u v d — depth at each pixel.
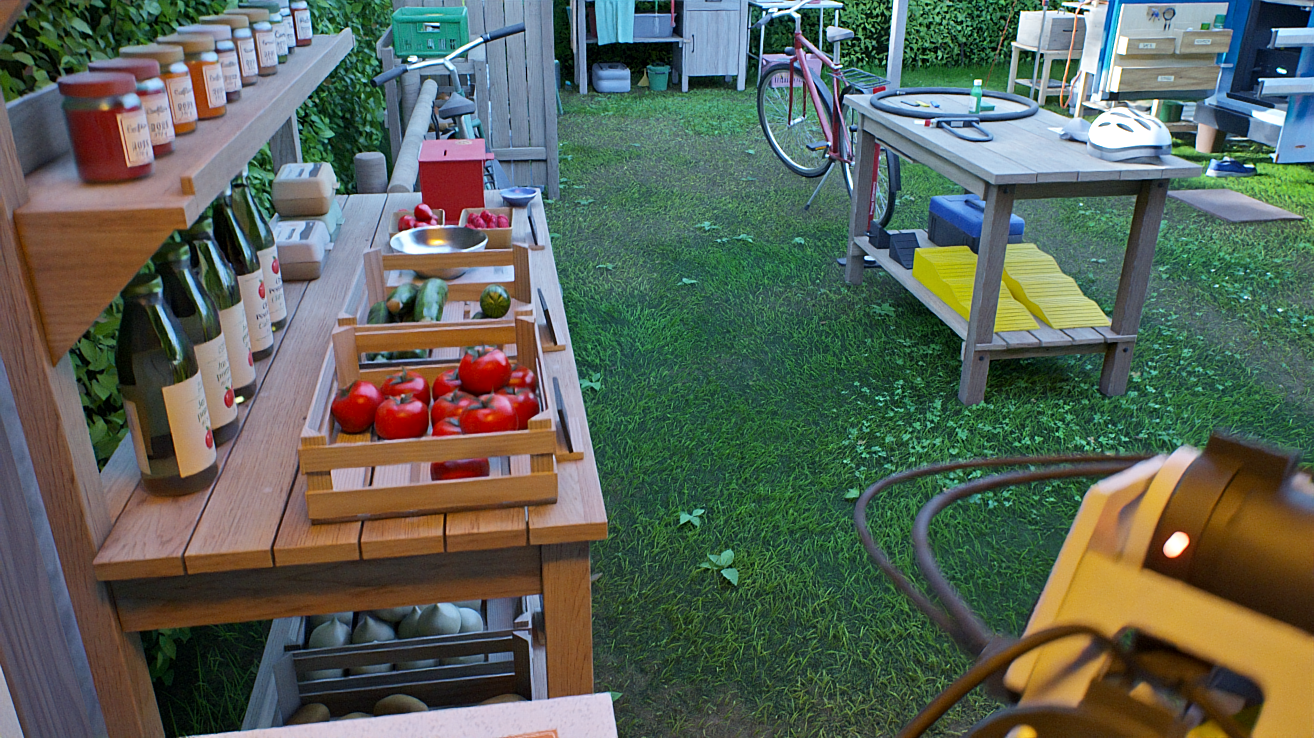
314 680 1.694
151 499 1.165
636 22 8.694
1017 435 3.106
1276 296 4.225
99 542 1.080
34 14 2.026
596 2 8.415
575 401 1.399
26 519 0.837
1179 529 0.295
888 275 4.428
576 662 1.224
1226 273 4.454
